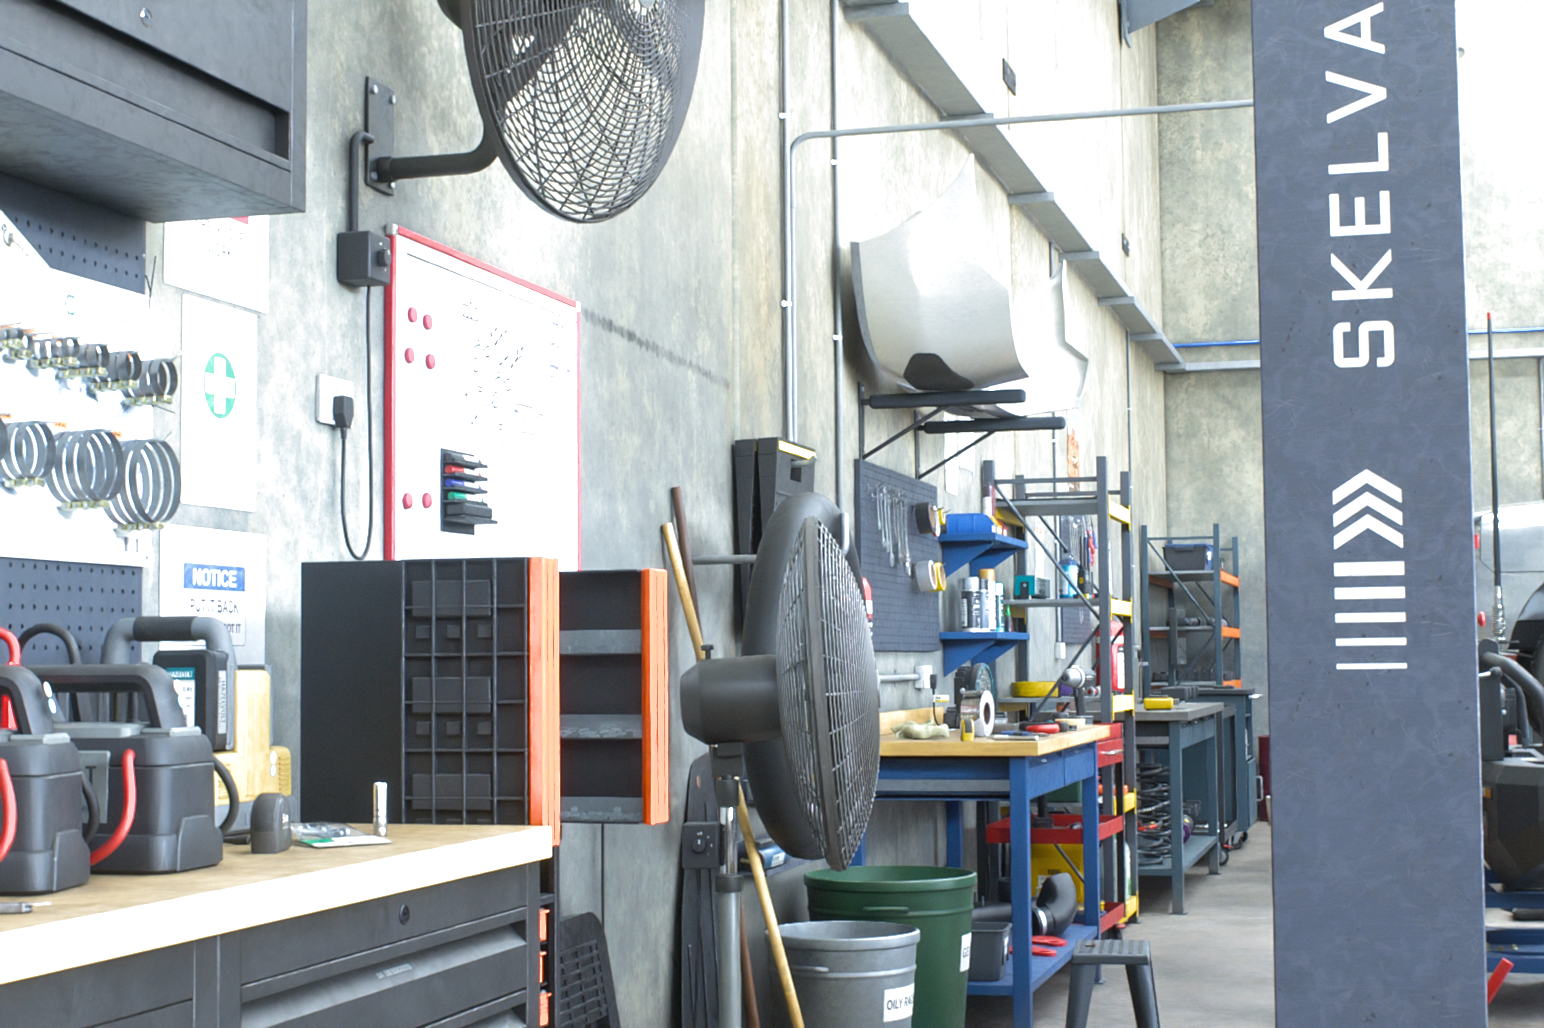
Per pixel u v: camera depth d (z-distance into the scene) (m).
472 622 2.916
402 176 3.789
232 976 2.091
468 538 4.108
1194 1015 7.134
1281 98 2.577
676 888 5.252
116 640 2.795
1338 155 2.556
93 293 2.903
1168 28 16.487
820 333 6.700
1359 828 2.504
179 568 3.158
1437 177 2.525
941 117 8.547
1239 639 15.935
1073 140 12.103
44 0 2.451
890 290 6.721
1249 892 10.869
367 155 3.764
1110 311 13.441
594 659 3.378
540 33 3.450
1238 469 16.154
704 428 5.562
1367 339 2.534
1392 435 2.521
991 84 9.677
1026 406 7.854
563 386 4.595
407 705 2.928
